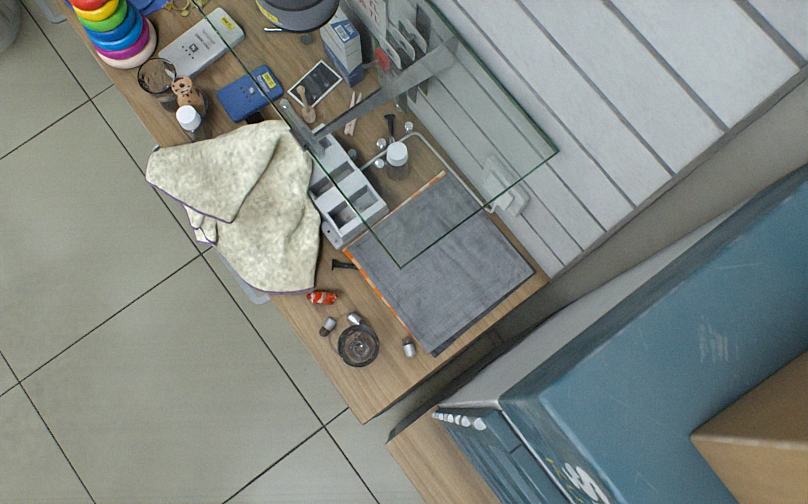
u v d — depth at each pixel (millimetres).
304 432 1900
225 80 1175
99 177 2066
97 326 1970
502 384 571
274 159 1081
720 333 355
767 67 437
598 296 757
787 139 492
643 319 357
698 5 454
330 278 1099
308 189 1080
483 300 1085
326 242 1111
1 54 2157
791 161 502
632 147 636
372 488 1867
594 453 342
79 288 1993
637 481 339
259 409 1914
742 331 355
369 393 1059
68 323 1971
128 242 2021
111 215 2040
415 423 1184
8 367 1946
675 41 495
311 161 1076
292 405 1916
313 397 1921
